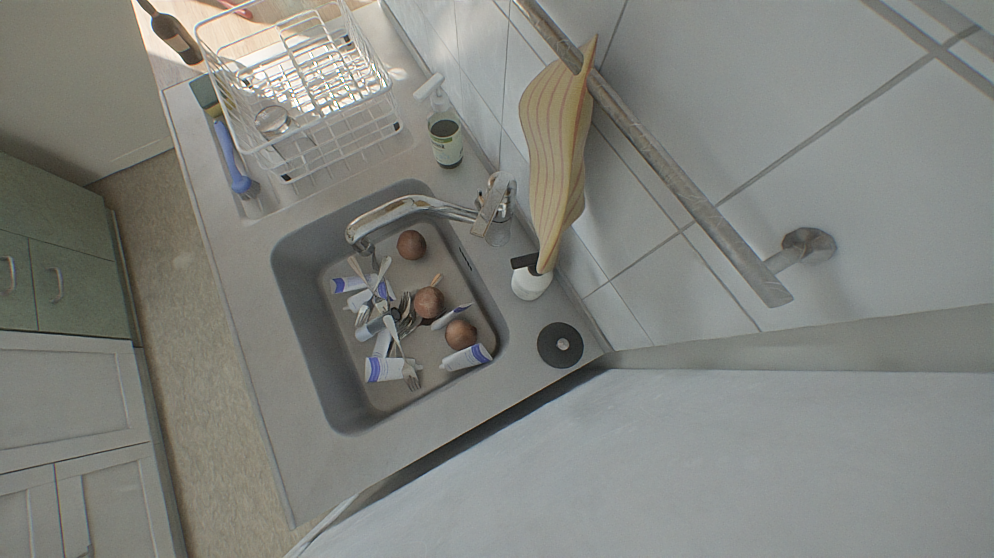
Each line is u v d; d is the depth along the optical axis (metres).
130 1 1.272
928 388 0.137
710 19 0.166
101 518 1.033
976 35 0.104
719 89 0.178
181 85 0.732
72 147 1.597
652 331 0.364
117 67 1.421
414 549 0.253
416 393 0.672
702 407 0.227
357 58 0.703
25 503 0.900
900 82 0.120
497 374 0.518
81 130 1.555
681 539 0.129
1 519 0.849
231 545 1.252
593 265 0.419
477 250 0.581
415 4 0.559
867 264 0.155
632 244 0.320
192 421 1.391
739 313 0.240
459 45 0.472
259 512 1.279
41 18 1.204
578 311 0.536
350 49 0.746
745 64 0.161
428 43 0.596
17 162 1.322
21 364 1.035
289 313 0.569
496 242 0.567
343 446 0.500
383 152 0.658
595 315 0.492
